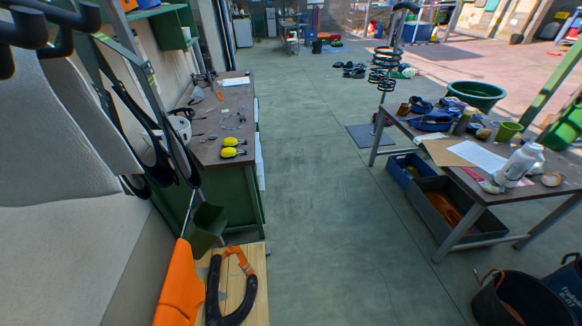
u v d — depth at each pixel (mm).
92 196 430
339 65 5268
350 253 1645
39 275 690
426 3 9319
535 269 1494
